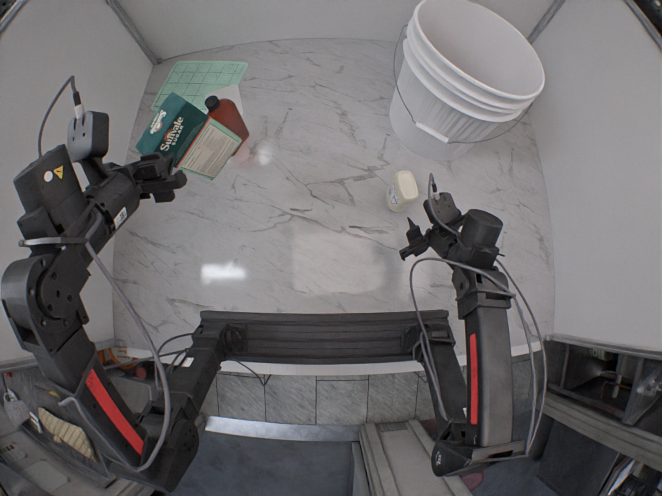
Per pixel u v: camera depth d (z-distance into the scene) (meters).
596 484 0.564
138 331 0.676
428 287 0.691
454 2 0.422
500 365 0.291
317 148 0.733
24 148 0.319
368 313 0.669
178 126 0.312
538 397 1.445
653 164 0.265
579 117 0.507
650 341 0.268
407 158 0.731
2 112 0.213
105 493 0.497
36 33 0.208
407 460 1.047
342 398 1.484
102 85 0.545
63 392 0.137
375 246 0.703
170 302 0.687
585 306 0.540
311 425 1.463
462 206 0.716
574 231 0.600
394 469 0.985
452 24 0.495
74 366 0.150
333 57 0.772
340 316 0.644
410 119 0.620
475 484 1.035
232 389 1.488
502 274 0.361
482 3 0.527
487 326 0.320
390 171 0.726
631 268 0.373
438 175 0.725
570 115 0.544
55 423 0.570
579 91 0.473
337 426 1.462
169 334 0.677
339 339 0.645
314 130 0.740
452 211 0.437
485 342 0.308
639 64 0.195
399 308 0.686
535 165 0.733
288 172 0.726
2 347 0.245
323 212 0.713
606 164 0.441
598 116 0.428
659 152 0.234
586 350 1.296
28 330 0.131
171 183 0.257
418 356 0.504
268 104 0.751
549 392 1.401
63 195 0.157
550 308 0.681
